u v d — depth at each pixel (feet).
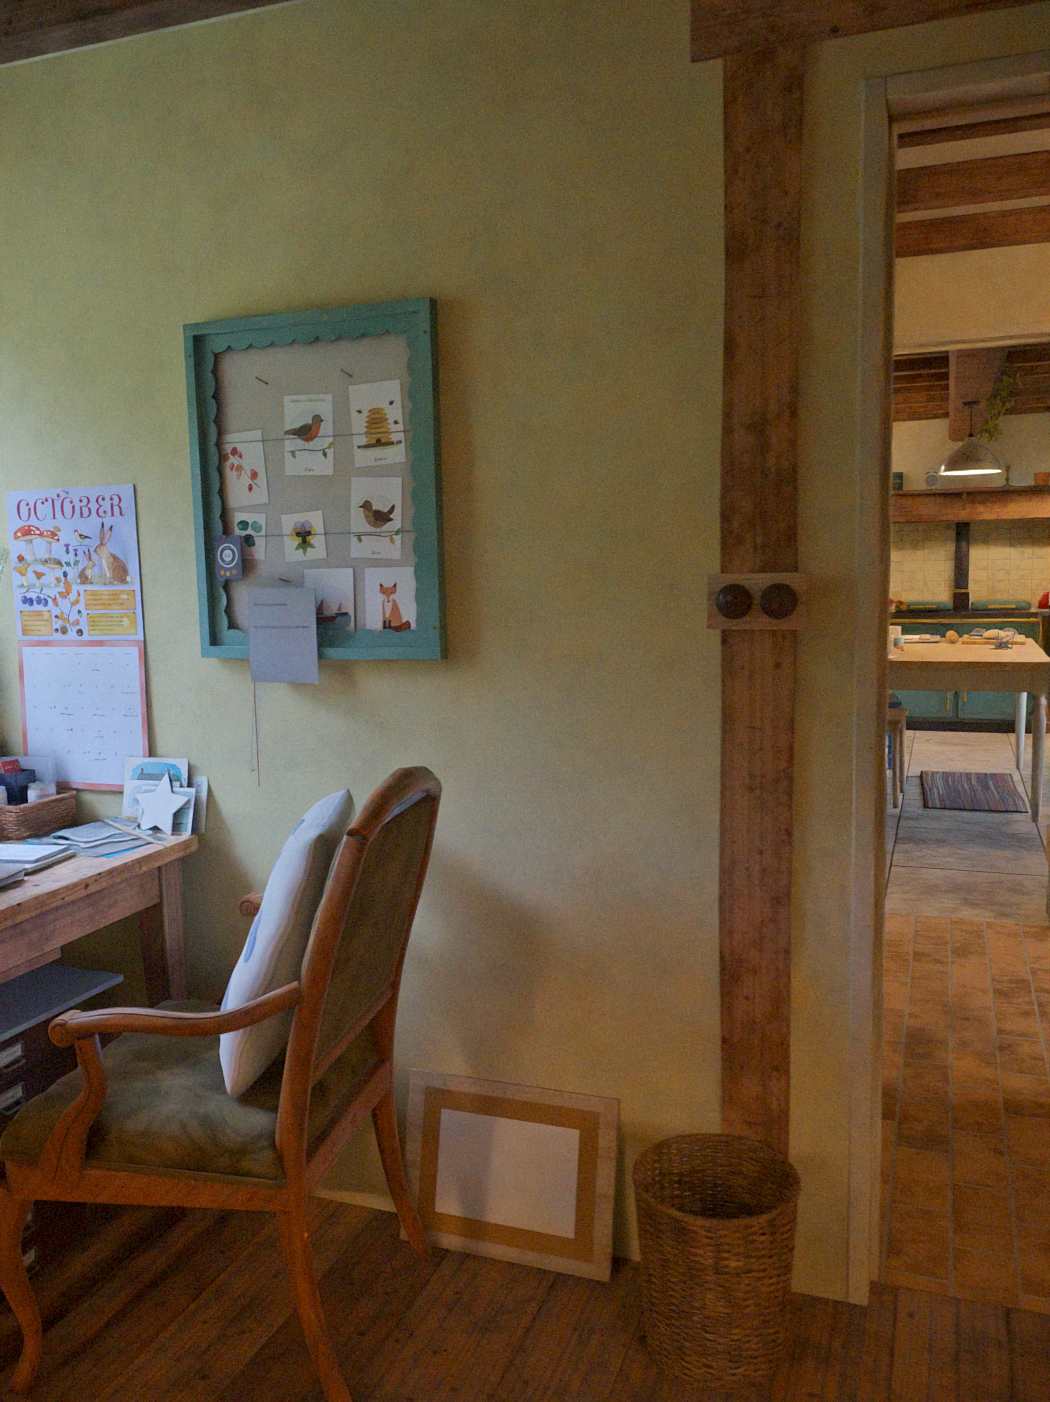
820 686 6.153
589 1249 6.781
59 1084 6.101
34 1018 6.623
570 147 6.273
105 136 7.298
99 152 7.328
